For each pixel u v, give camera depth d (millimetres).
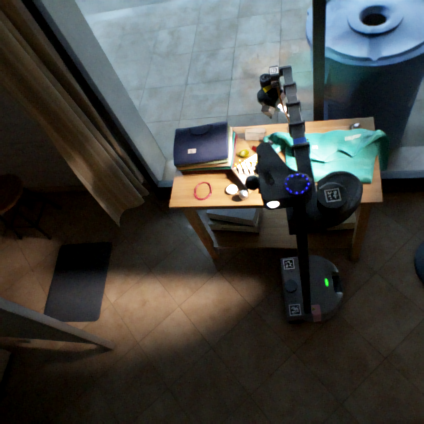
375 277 2191
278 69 1422
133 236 2708
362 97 2038
